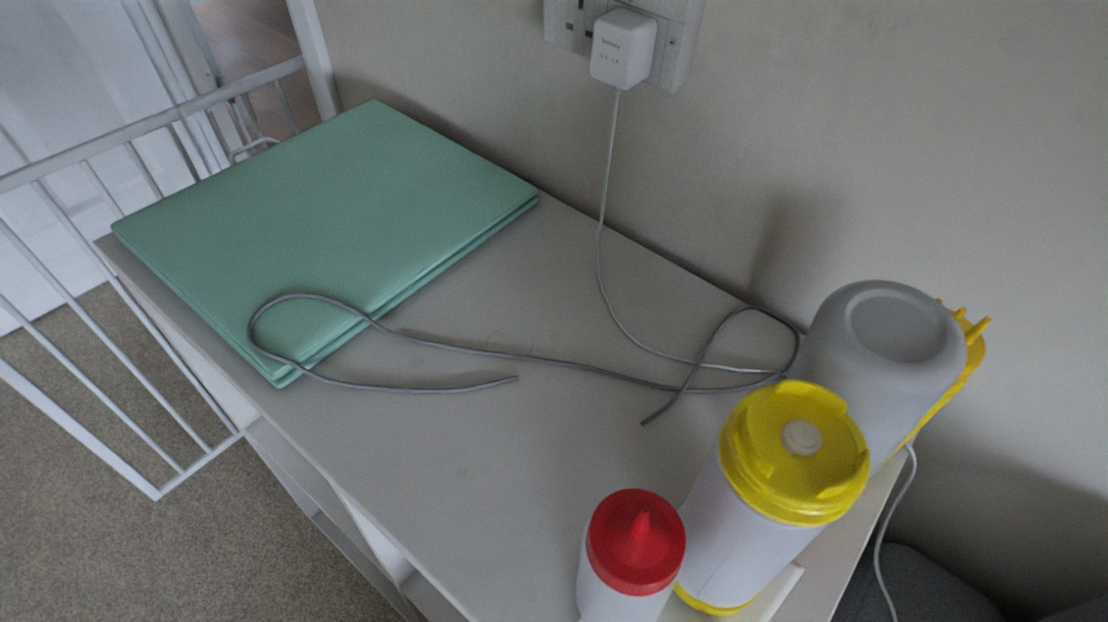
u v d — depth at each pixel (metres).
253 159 0.691
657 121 0.568
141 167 0.842
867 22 0.405
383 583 1.107
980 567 0.640
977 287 0.463
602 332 0.571
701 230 0.614
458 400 0.515
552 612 0.408
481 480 0.468
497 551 0.433
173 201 0.638
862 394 0.282
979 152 0.408
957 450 0.568
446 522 0.446
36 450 1.287
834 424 0.288
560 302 0.594
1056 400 0.476
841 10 0.411
